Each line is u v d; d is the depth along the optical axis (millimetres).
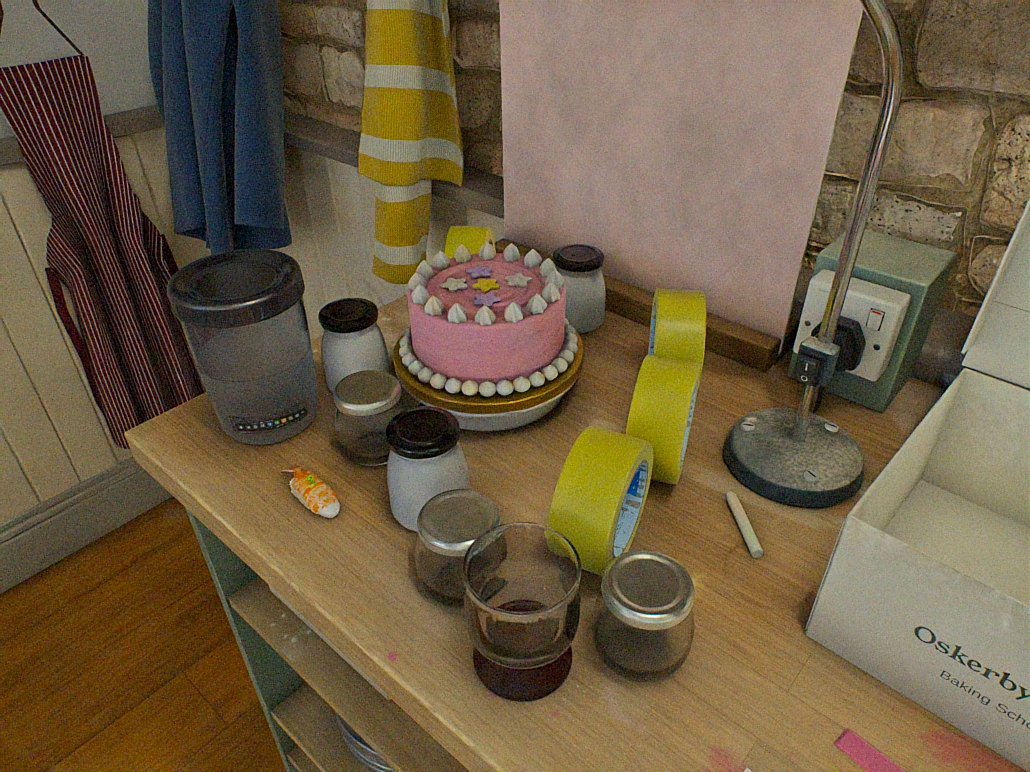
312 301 1738
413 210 1125
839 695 504
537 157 938
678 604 475
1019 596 566
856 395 766
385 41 1001
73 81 1393
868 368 709
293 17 1386
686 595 480
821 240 907
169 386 1782
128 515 1870
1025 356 575
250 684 1504
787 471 654
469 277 745
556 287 702
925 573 449
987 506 641
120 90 1539
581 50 825
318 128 1440
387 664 528
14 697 1486
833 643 527
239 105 1254
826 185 870
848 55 647
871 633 499
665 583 490
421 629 551
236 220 1317
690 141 785
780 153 726
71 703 1474
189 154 1347
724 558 604
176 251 1718
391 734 774
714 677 516
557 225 967
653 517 642
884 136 514
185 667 1537
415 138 1077
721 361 840
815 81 675
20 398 1580
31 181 1440
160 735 1418
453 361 693
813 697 503
